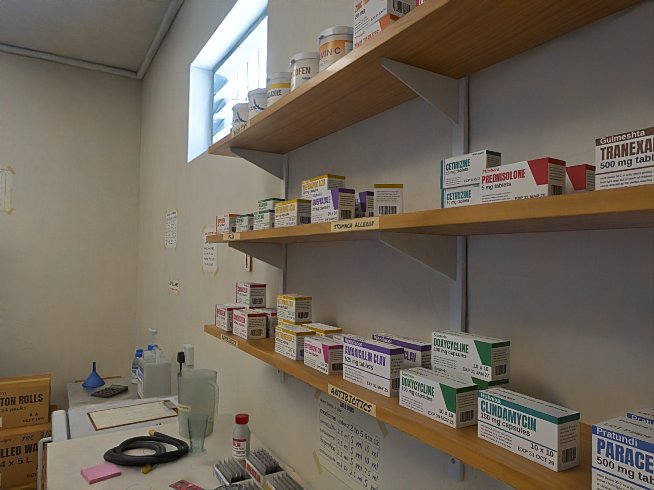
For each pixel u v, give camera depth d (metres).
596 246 0.583
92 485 1.139
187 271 2.315
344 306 1.077
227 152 1.334
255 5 1.802
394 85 0.799
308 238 0.960
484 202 0.523
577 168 0.495
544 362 0.641
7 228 3.202
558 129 0.631
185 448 1.323
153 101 3.227
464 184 0.629
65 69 3.389
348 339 0.756
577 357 0.601
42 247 3.308
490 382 0.583
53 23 2.875
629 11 0.557
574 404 0.603
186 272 2.331
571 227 0.537
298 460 1.254
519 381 0.674
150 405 1.930
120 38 3.058
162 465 1.255
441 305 0.811
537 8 0.549
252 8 1.824
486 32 0.608
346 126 1.051
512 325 0.686
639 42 0.546
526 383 0.664
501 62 0.715
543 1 0.534
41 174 3.308
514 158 0.690
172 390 2.527
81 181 3.439
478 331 0.740
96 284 3.487
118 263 3.567
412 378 0.614
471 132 0.763
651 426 0.402
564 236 0.620
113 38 3.060
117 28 2.924
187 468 1.240
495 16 0.568
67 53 3.301
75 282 3.415
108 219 3.532
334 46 0.850
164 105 2.900
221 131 2.437
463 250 0.757
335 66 0.751
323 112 0.954
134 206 3.629
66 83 3.392
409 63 0.709
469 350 0.612
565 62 0.625
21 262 3.243
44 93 3.320
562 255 0.622
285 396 1.332
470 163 0.621
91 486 1.134
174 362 2.503
